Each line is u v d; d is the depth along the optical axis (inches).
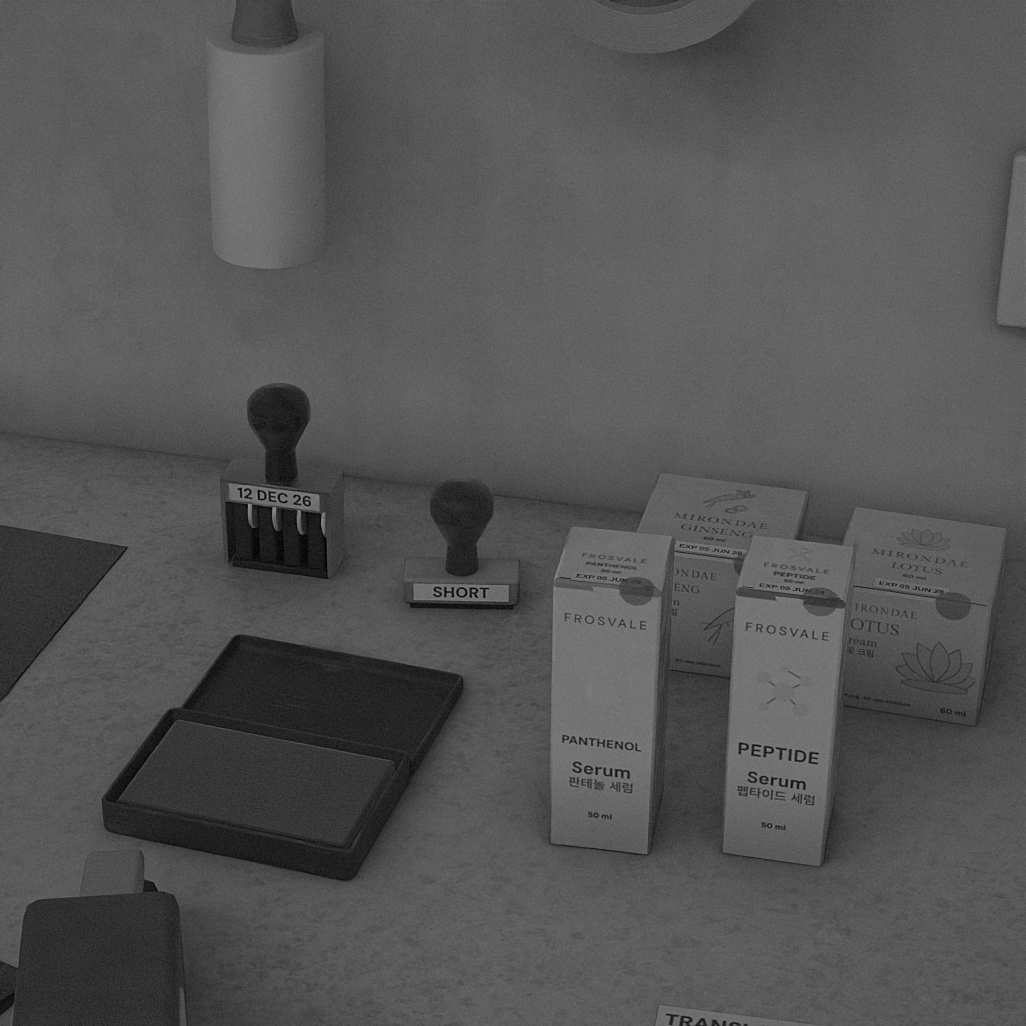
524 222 49.38
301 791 42.99
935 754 44.97
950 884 41.95
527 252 49.67
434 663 47.22
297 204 46.65
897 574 45.31
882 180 47.32
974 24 45.52
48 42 49.81
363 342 51.46
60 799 43.67
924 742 45.26
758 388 49.96
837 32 46.15
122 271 51.93
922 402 49.31
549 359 50.70
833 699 40.61
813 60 46.51
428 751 44.92
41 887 41.69
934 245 47.71
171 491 52.38
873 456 50.11
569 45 47.42
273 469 48.69
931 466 49.93
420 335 51.09
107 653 47.40
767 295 48.96
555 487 52.09
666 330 49.81
